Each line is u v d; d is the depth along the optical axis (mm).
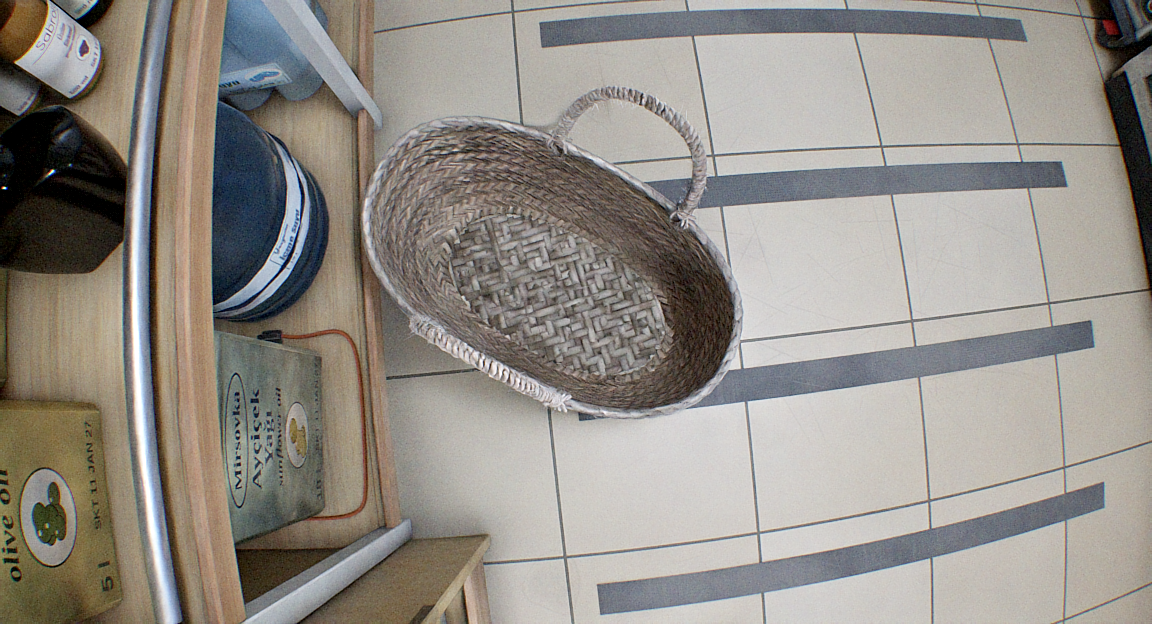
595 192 987
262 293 904
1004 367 1093
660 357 1089
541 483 1074
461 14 1159
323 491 990
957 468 1075
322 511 998
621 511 1069
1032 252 1116
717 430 1083
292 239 899
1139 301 1107
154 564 367
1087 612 1041
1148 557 1051
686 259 981
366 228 869
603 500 1071
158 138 524
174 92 528
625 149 1131
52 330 505
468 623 964
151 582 366
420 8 1160
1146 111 1026
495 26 1156
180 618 372
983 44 1161
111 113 527
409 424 1083
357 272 1038
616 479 1075
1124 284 1111
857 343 1098
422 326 737
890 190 1125
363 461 1002
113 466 493
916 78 1150
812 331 1100
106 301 508
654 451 1079
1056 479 1071
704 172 803
